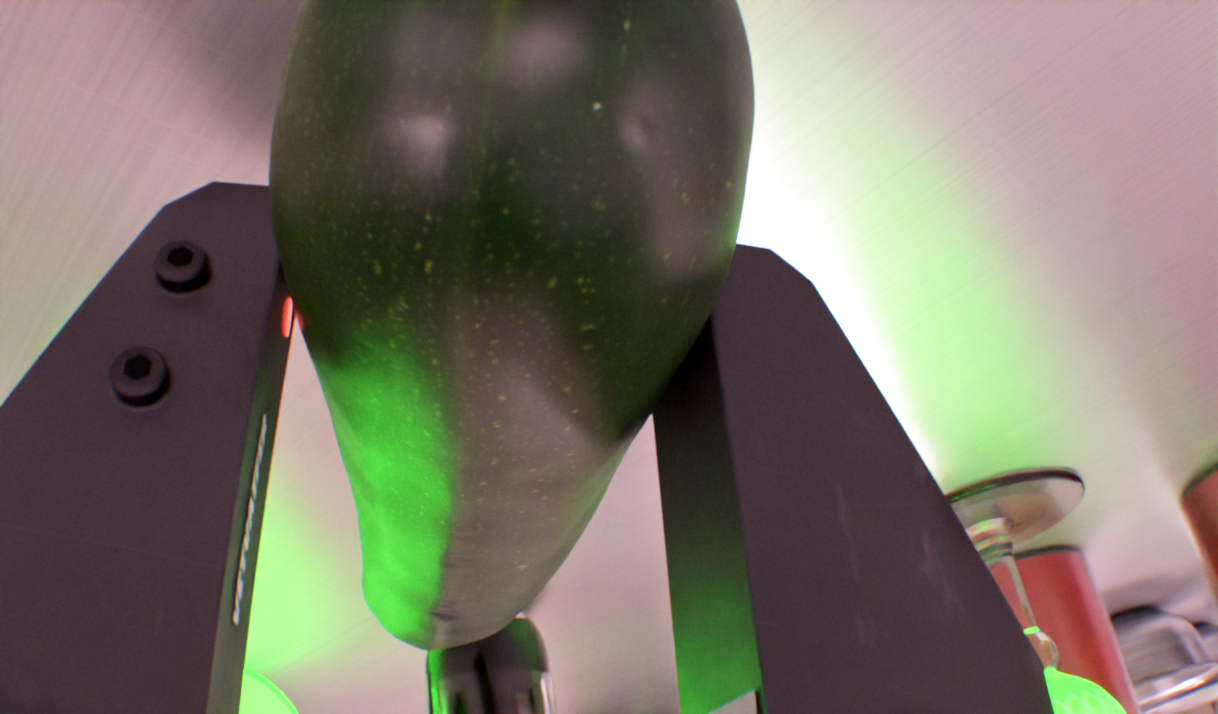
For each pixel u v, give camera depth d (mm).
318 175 80
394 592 171
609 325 87
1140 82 141
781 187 152
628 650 347
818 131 143
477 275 79
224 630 86
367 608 277
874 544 104
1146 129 151
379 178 76
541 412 97
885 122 143
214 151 128
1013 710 95
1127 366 222
